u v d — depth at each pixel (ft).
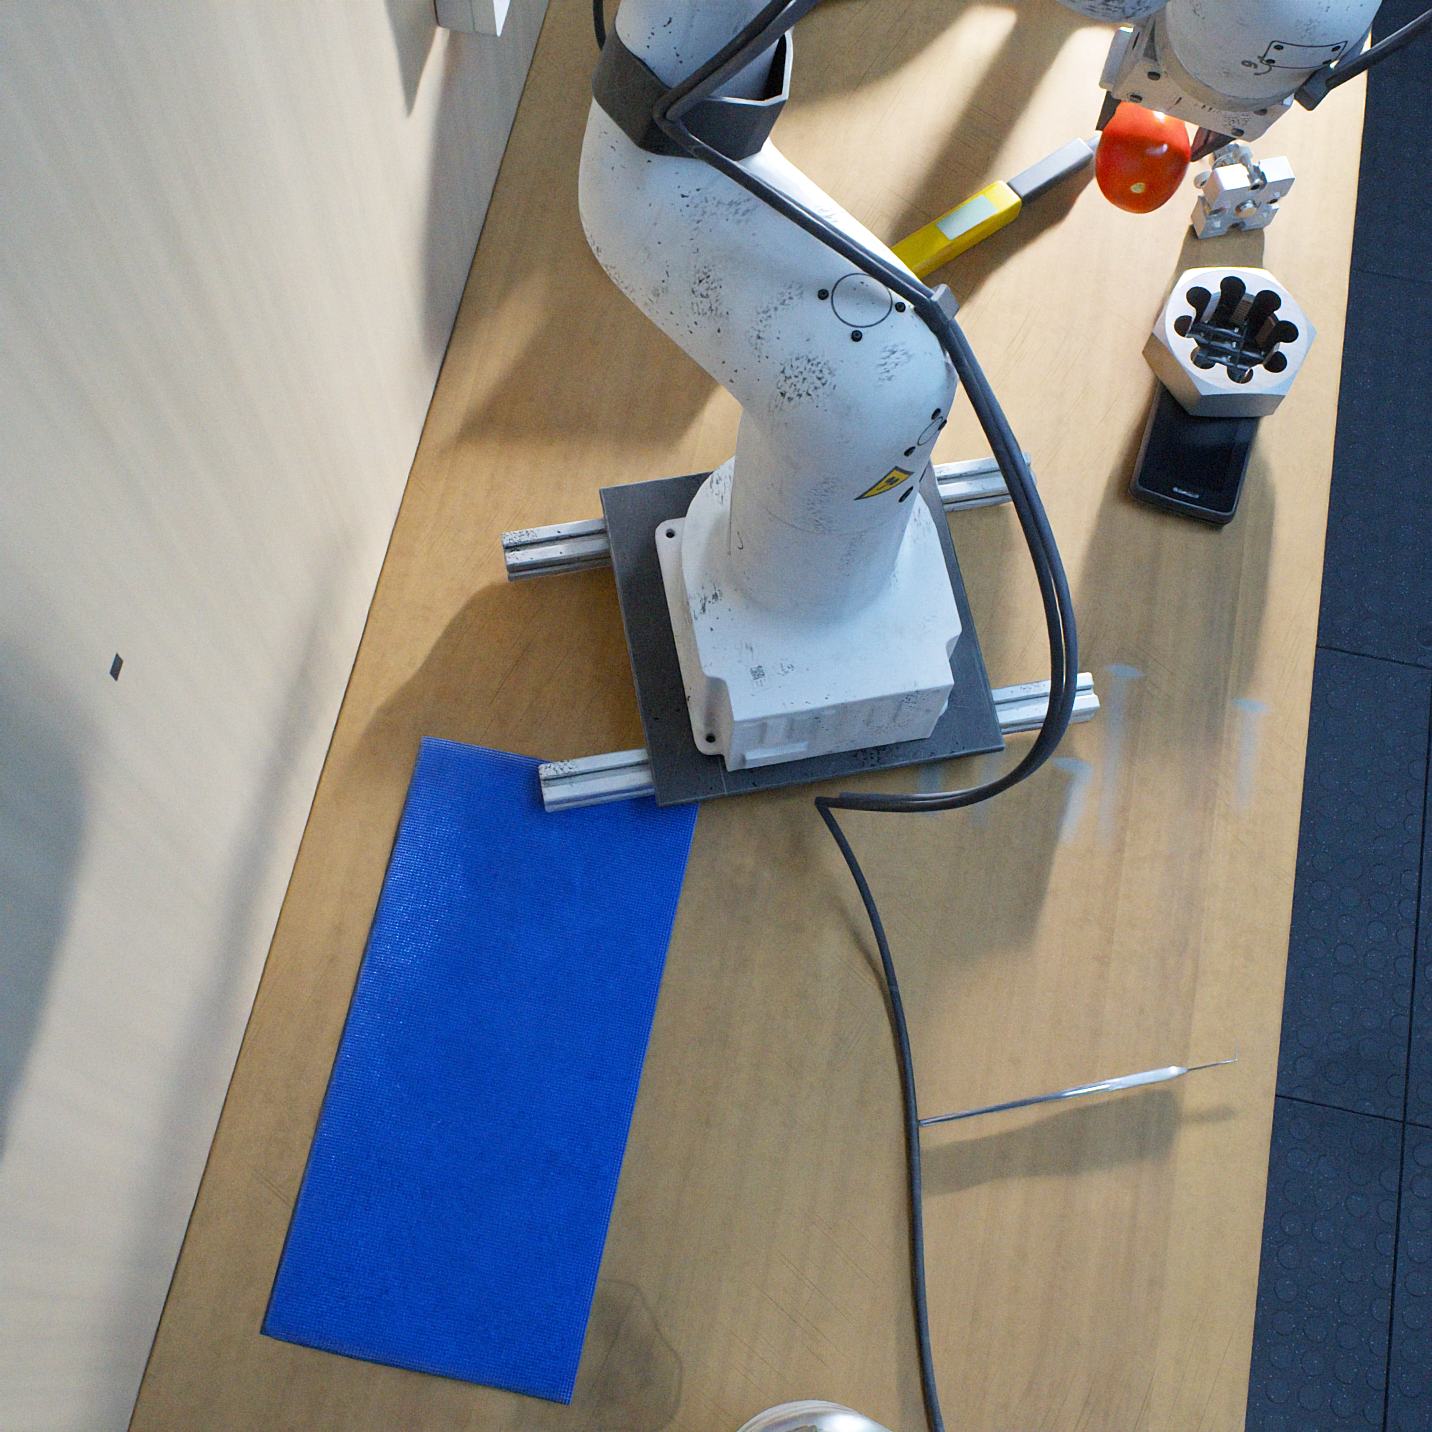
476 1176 2.673
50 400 1.629
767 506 2.326
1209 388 3.029
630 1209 2.671
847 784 2.912
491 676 2.961
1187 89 2.521
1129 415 3.164
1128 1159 2.715
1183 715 2.969
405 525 3.053
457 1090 2.717
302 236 2.254
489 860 2.841
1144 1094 2.750
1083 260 3.274
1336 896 5.929
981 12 3.465
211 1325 2.599
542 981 2.776
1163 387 3.124
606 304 3.215
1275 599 3.047
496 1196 2.662
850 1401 2.586
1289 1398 5.382
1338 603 6.300
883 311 2.028
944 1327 2.625
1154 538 3.081
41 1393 2.155
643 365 3.173
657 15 1.946
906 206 3.305
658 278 2.124
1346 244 3.301
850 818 2.892
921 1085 2.746
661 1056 2.751
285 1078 2.725
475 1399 2.574
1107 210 3.313
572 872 2.837
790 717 2.612
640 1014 2.761
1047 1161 2.711
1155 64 2.591
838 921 2.832
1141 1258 2.666
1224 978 2.816
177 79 1.767
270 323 2.198
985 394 2.072
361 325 2.606
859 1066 2.754
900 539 2.484
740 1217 2.671
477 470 3.092
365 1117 2.700
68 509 1.716
